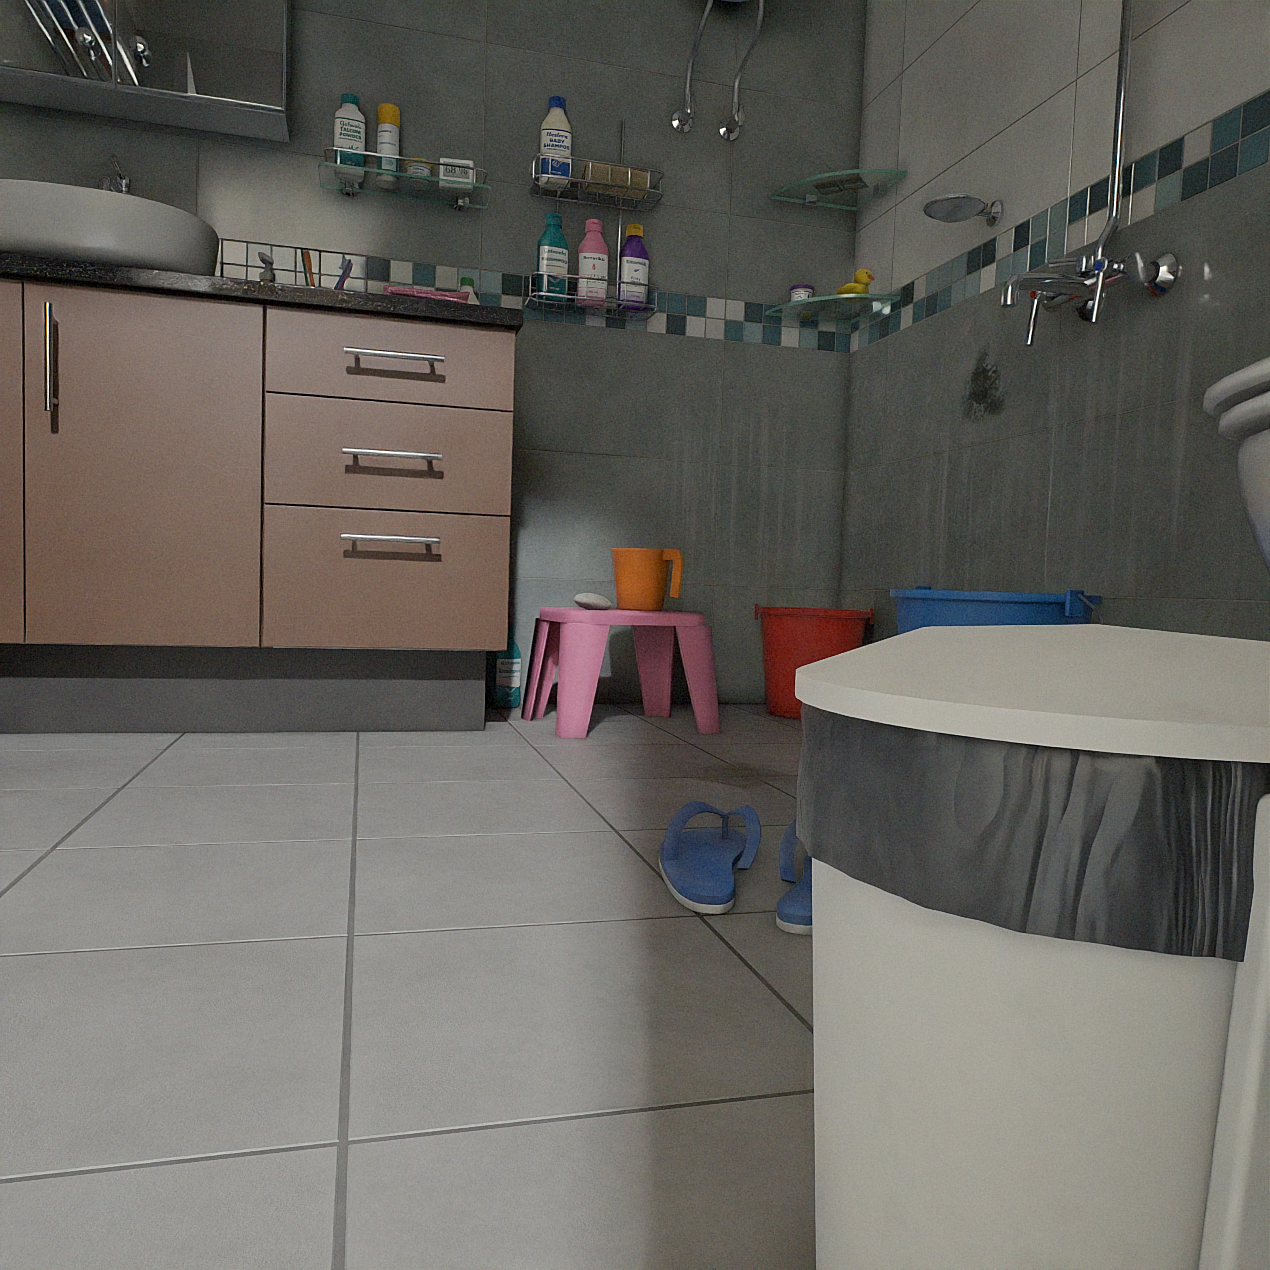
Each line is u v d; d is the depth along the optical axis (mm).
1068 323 1708
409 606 1752
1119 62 1547
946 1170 296
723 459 2413
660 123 2312
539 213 2254
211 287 1613
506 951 769
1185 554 1456
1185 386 1461
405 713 1843
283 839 1069
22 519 1583
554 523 2315
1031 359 1801
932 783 286
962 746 279
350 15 2119
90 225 1602
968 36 2009
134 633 1638
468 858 1021
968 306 1993
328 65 2114
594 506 2337
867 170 2224
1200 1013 261
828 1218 352
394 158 2044
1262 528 665
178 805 1206
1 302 1554
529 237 2252
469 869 983
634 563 1984
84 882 900
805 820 345
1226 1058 258
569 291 2274
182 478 1640
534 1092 558
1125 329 1579
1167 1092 265
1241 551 1363
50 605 1603
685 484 2392
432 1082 565
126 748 1574
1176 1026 263
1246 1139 252
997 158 1909
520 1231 438
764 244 2400
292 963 730
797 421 2456
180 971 709
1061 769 262
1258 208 1346
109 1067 569
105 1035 608
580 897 907
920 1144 303
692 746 1790
